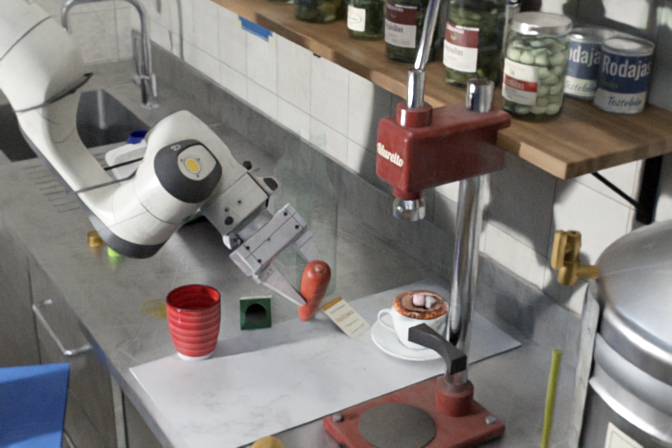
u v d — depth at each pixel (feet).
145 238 4.451
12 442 5.176
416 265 6.241
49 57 4.153
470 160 4.121
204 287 5.285
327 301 5.826
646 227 3.510
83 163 4.490
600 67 4.341
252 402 4.927
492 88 4.126
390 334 5.453
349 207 6.907
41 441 5.188
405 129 3.957
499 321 5.671
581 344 3.351
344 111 6.765
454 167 4.088
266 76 7.634
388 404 4.844
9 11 4.120
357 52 5.078
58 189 7.132
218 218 4.604
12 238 6.958
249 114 7.938
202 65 8.614
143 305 5.736
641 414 3.080
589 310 3.258
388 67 4.865
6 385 5.616
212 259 6.252
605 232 4.904
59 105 4.265
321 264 4.590
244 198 4.578
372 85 6.399
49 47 4.159
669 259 3.152
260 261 4.608
